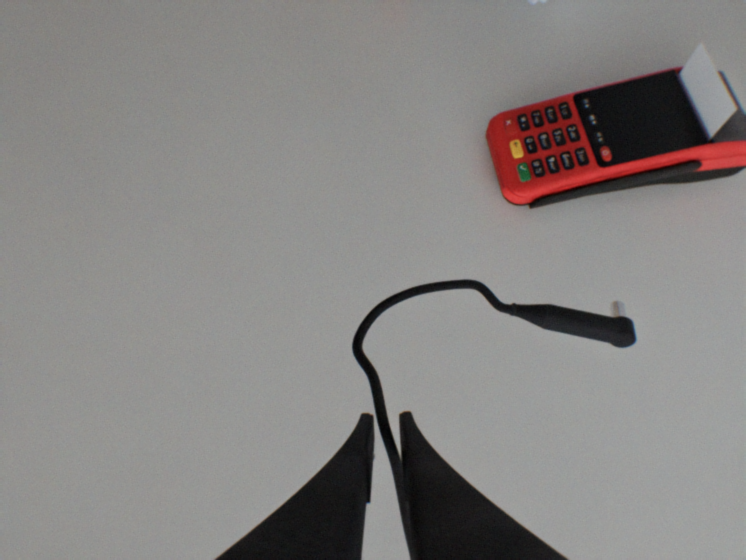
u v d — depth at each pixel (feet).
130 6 1.481
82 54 1.409
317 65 1.397
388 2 1.490
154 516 0.964
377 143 1.297
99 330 1.105
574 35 1.439
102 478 0.990
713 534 0.954
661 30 1.446
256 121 1.323
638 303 1.130
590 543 0.948
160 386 1.058
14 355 1.084
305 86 1.368
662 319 1.116
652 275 1.156
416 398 1.049
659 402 1.047
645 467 0.999
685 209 1.222
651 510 0.969
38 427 1.027
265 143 1.296
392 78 1.379
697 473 0.995
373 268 1.162
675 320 1.115
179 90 1.362
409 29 1.449
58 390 1.055
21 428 1.026
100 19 1.460
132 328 1.107
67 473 0.994
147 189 1.243
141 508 0.970
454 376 1.067
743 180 1.254
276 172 1.262
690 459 1.005
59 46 1.420
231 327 1.108
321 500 0.340
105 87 1.365
